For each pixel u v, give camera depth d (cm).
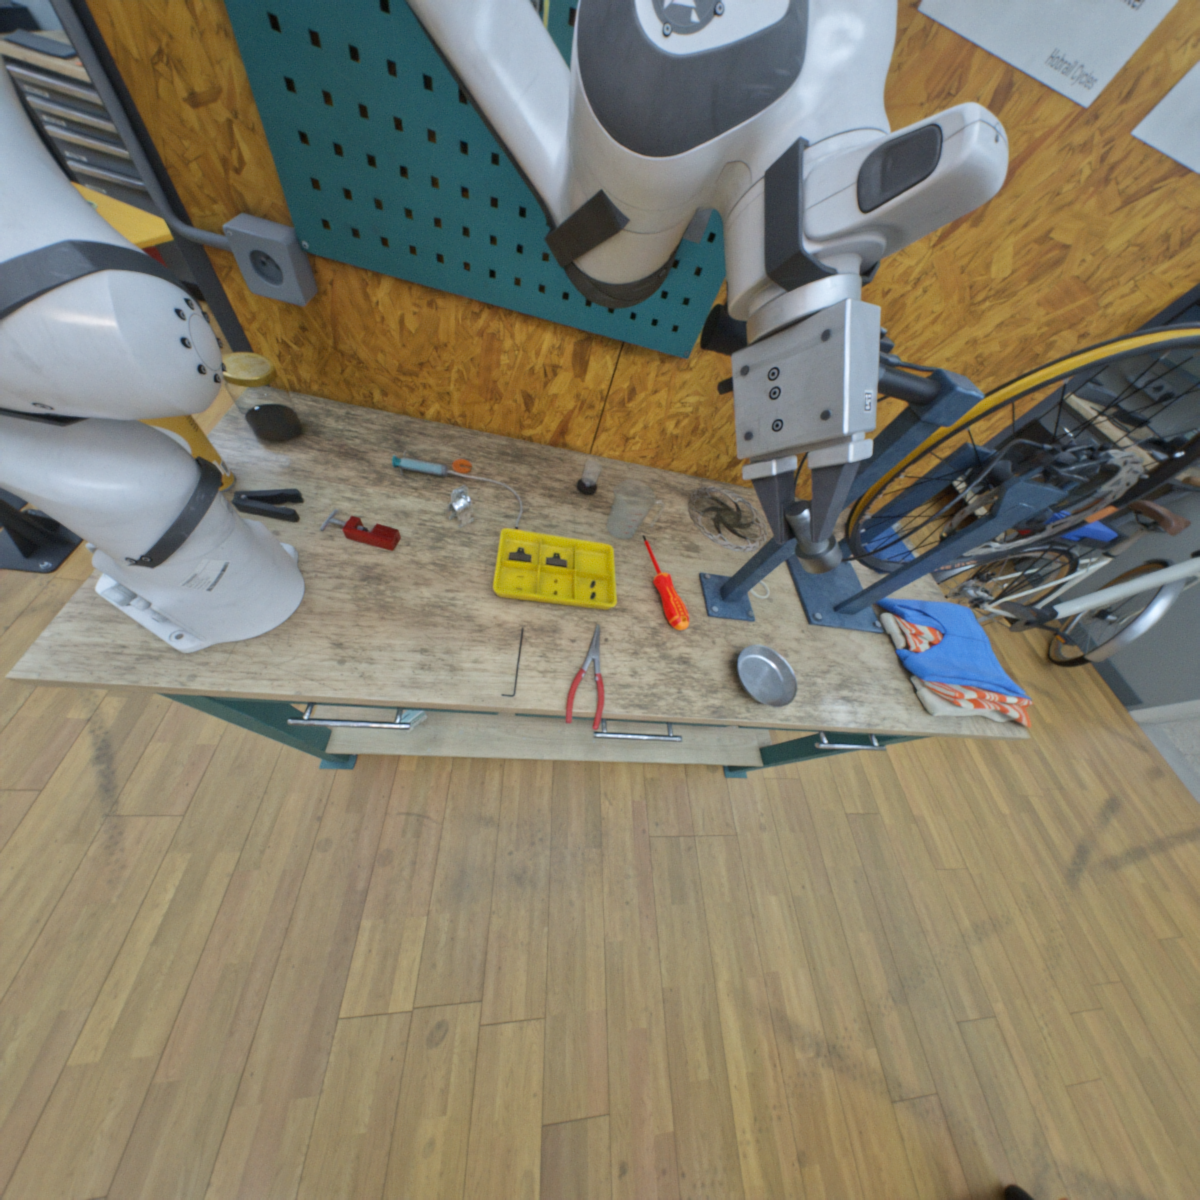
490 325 62.3
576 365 67.8
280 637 48.5
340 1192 79.4
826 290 21.4
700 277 55.6
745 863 131.9
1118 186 48.9
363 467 66.2
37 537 125.5
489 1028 96.7
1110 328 63.1
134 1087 79.8
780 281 21.3
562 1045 98.4
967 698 67.5
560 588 63.0
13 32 157.8
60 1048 80.1
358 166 46.1
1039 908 149.9
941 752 177.9
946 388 35.9
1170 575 178.3
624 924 114.7
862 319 21.8
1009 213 51.1
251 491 55.9
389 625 52.8
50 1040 80.3
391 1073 89.2
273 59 39.6
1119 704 230.0
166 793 104.7
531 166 27.2
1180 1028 139.3
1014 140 45.6
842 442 24.2
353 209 49.3
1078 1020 132.1
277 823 107.1
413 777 120.9
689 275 55.4
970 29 39.1
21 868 91.4
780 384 24.7
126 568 36.4
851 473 25.4
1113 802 188.1
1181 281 57.6
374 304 59.7
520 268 54.6
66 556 128.7
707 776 144.5
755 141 19.6
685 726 129.2
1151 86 42.3
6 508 116.5
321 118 42.9
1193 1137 122.4
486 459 74.9
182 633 45.3
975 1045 120.8
